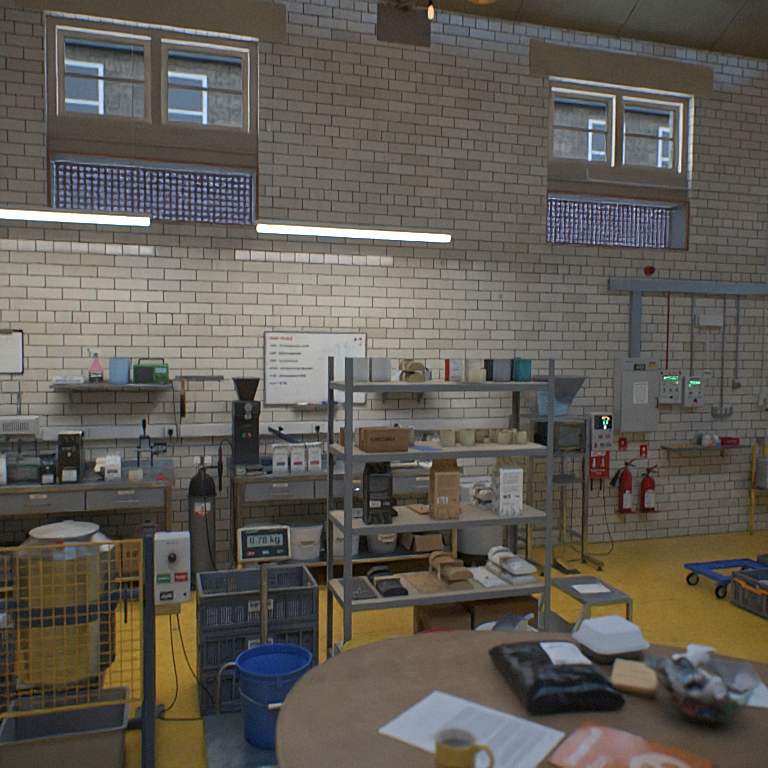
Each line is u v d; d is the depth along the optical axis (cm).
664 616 510.4
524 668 180.3
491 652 196.9
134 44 574.1
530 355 674.8
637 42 691.5
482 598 401.4
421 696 178.2
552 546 628.1
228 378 596.3
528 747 155.6
